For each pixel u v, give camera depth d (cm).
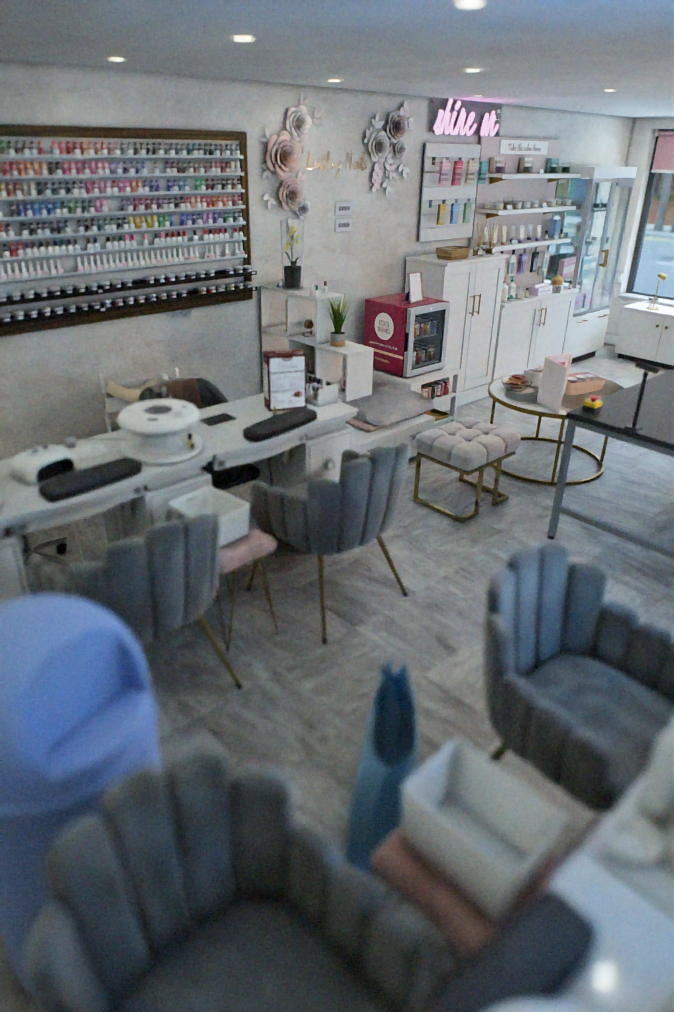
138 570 216.9
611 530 355.1
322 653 295.6
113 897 128.5
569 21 200.7
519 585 205.7
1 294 339.6
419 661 292.0
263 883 150.8
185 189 390.5
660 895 122.2
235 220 418.8
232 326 449.5
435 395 517.2
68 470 277.0
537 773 240.1
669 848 125.5
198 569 235.4
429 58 289.4
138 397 376.4
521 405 437.3
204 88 381.3
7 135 322.6
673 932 116.3
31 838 141.2
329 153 453.2
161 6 191.0
